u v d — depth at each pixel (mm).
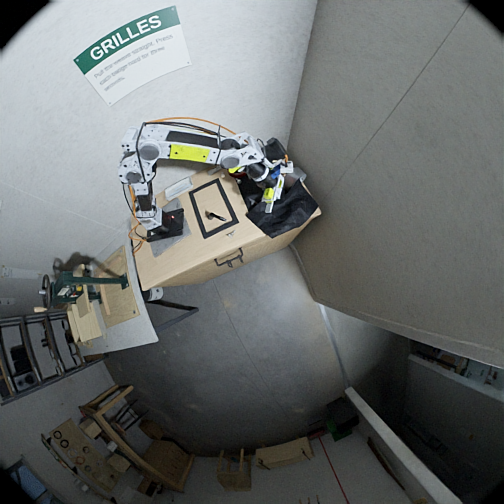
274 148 275
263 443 1038
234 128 432
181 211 537
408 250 274
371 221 391
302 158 587
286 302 1373
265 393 1217
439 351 976
